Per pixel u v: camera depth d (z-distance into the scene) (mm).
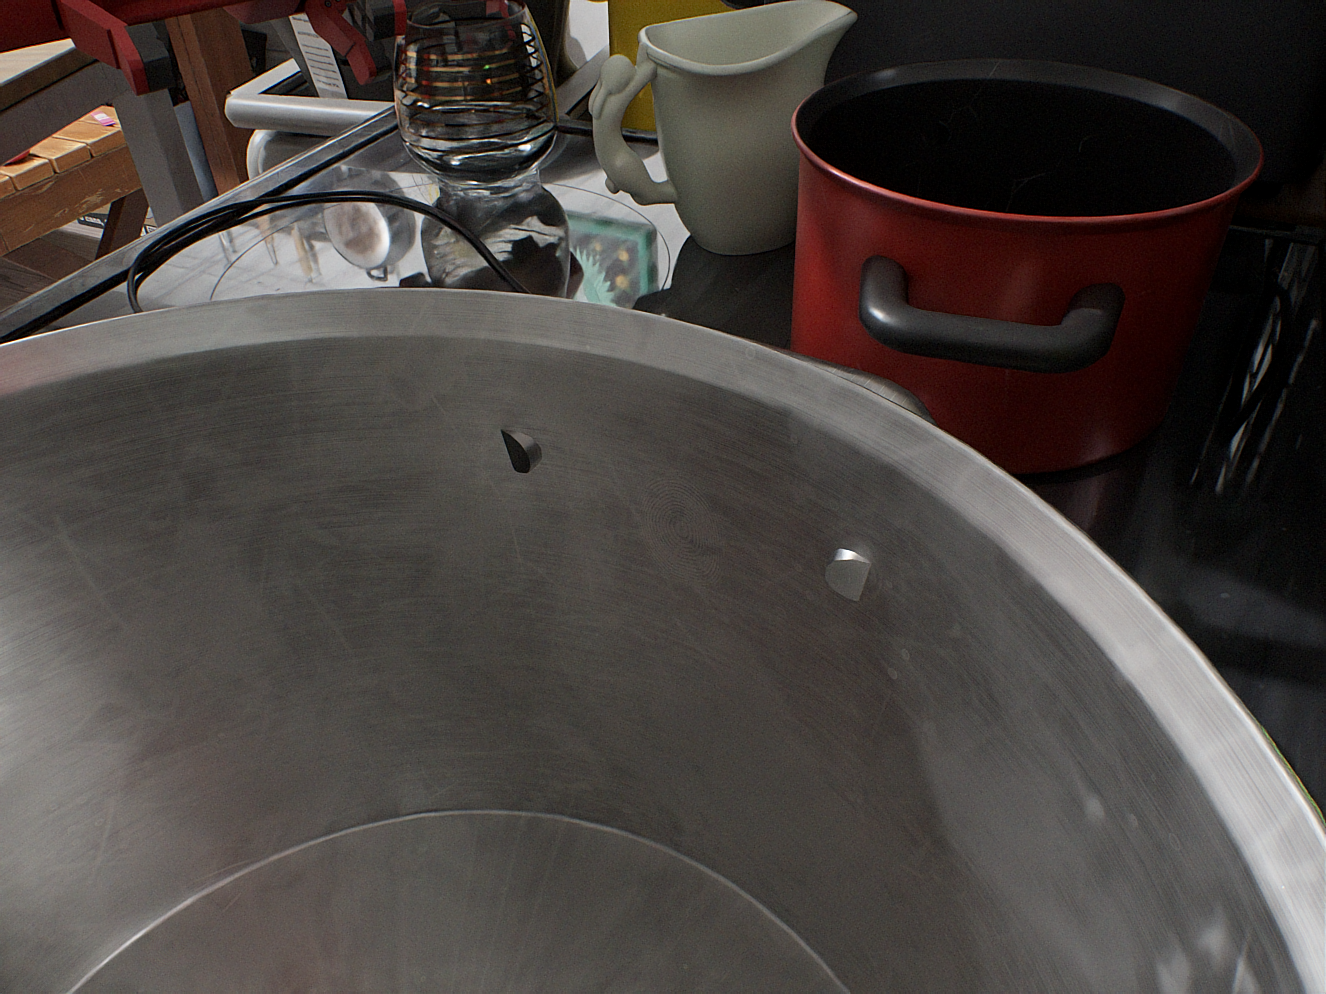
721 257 505
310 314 170
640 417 167
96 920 223
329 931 234
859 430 141
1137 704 107
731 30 490
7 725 188
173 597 196
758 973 224
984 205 451
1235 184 322
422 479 190
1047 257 308
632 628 202
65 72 756
